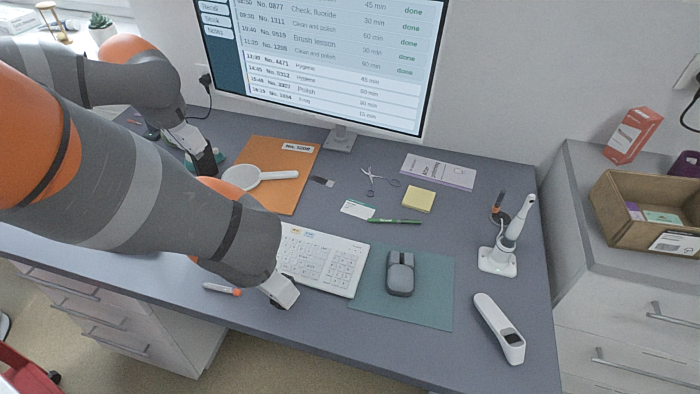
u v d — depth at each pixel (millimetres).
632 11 794
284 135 1221
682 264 732
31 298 1632
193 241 438
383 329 752
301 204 999
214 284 811
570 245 858
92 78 684
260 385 1379
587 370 1016
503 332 707
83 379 1394
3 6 1395
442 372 693
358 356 714
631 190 826
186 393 1360
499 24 885
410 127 774
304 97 832
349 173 1088
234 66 853
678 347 843
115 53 749
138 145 388
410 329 752
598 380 1034
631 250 755
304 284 819
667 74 854
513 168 1104
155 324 1023
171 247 430
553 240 962
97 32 1199
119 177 353
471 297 803
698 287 702
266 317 771
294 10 705
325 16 688
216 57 857
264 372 1412
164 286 822
